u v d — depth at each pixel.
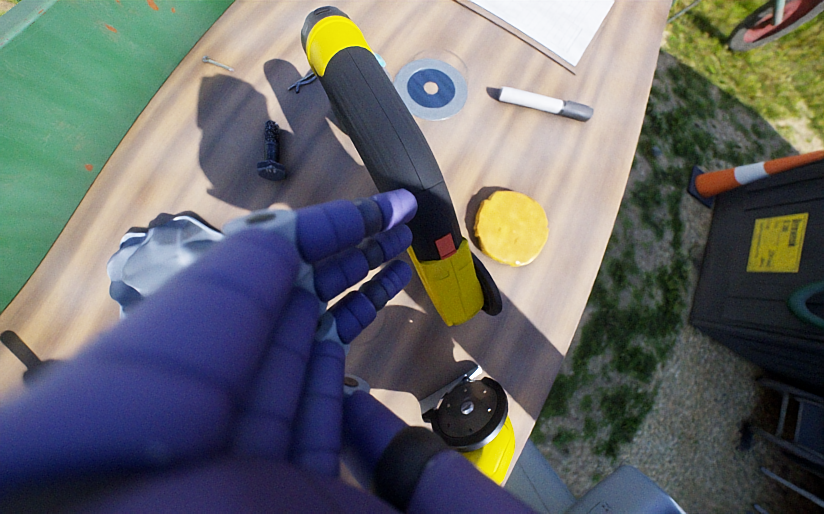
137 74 0.195
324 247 0.053
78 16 0.150
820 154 0.846
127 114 0.203
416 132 0.098
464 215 0.229
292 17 0.240
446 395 0.195
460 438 0.138
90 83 0.169
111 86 0.182
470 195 0.232
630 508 0.289
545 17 0.262
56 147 0.169
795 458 1.029
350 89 0.097
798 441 0.997
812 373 0.926
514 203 0.221
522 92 0.231
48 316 0.186
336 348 0.066
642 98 0.266
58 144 0.169
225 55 0.229
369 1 0.250
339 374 0.061
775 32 1.331
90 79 0.168
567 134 0.249
